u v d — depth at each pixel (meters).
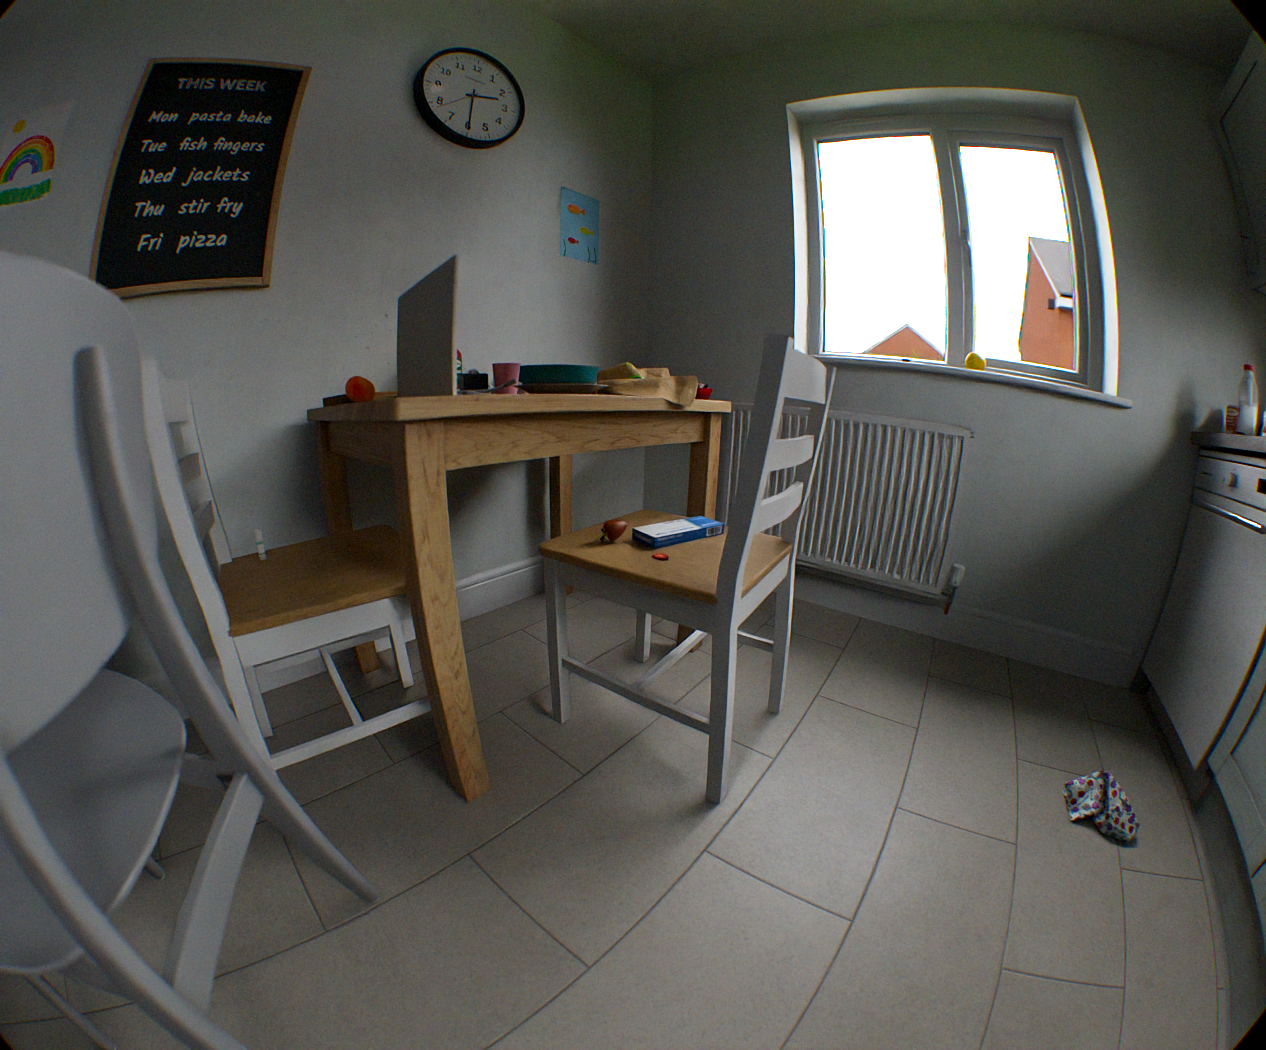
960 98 0.803
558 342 1.548
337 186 0.809
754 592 0.758
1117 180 0.508
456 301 0.554
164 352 0.613
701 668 1.240
